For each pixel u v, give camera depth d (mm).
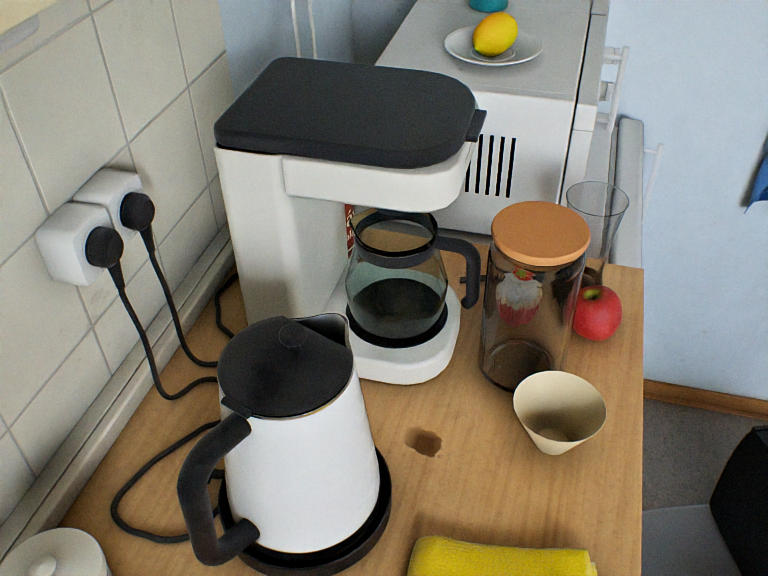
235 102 760
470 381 903
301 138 701
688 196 1642
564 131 1037
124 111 819
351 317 930
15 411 724
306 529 678
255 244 801
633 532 745
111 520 764
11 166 665
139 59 831
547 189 1104
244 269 830
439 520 759
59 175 731
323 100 760
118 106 807
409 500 777
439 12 1262
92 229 729
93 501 782
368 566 722
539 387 831
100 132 783
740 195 1608
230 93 1063
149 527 757
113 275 755
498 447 827
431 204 712
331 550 707
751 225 1648
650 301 1857
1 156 651
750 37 1396
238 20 1068
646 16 1421
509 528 751
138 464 817
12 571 614
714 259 1729
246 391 605
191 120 967
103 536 750
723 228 1671
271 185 741
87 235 723
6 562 621
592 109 1005
